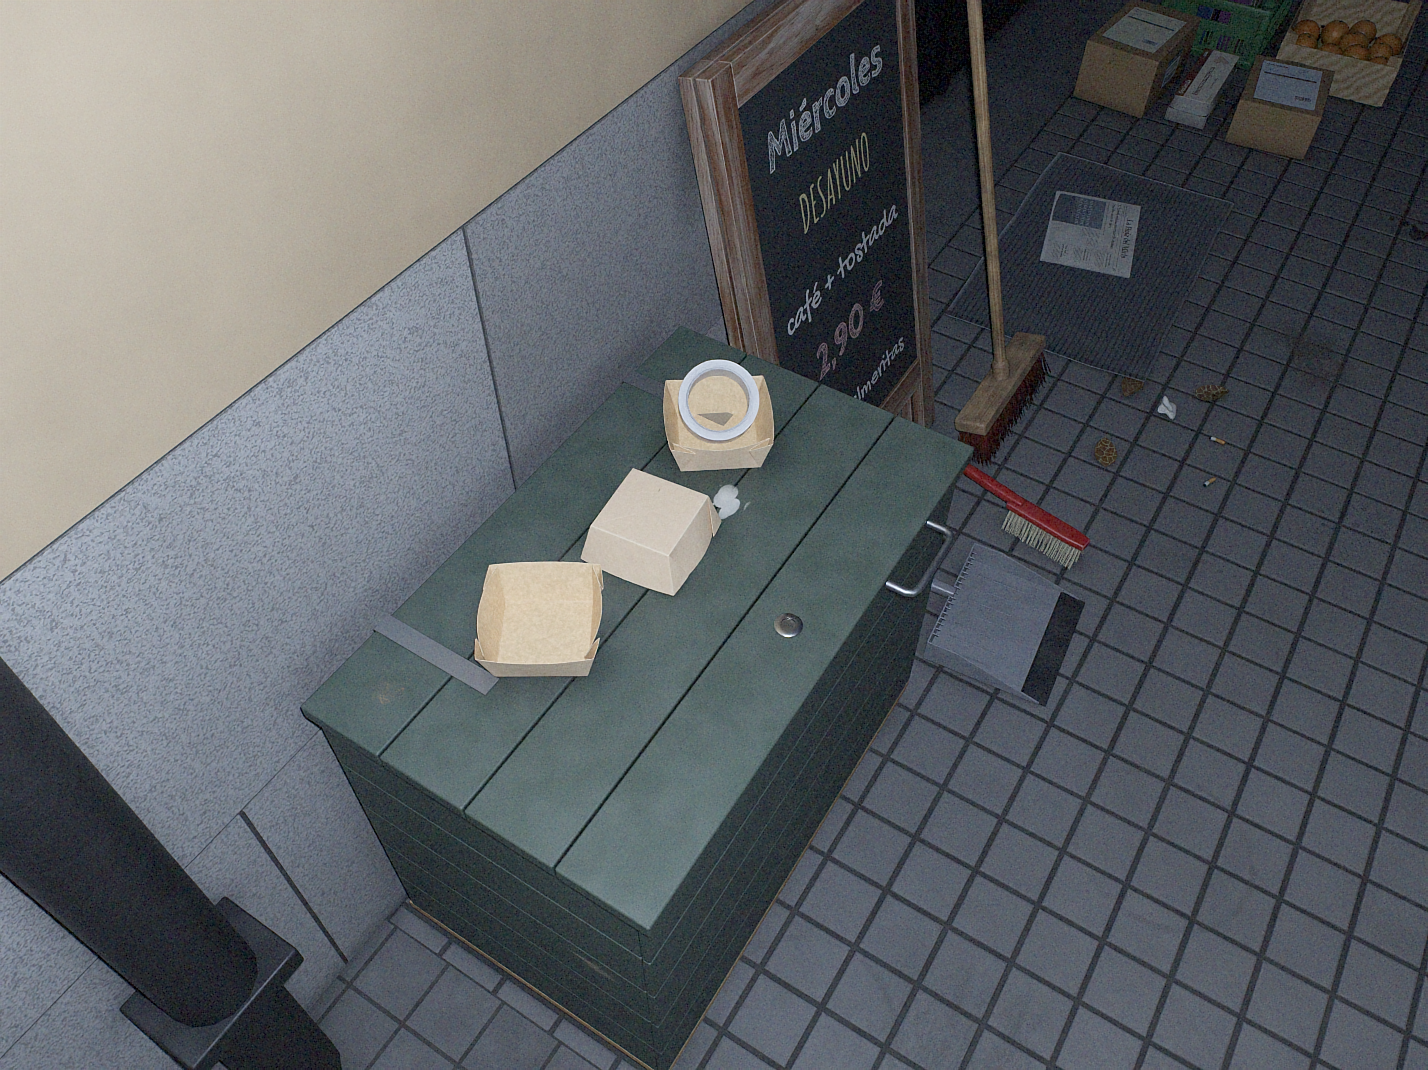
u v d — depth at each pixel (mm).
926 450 1455
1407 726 1888
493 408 1367
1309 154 2969
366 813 1413
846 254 1820
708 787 1154
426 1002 1605
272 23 886
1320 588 2068
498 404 1377
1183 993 1611
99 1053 1231
